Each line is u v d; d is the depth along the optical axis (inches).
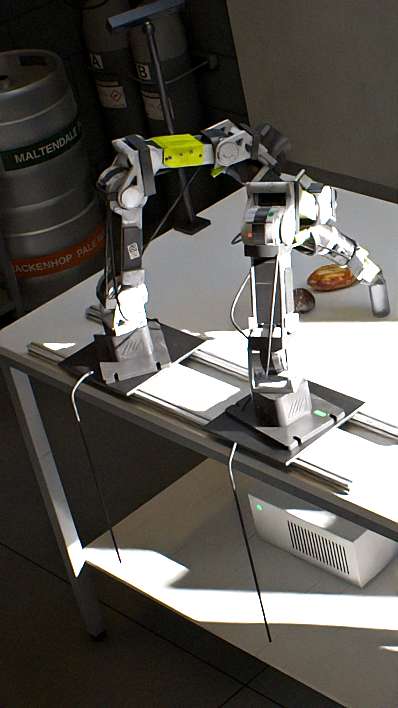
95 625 133.95
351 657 116.22
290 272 99.13
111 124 199.04
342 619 120.04
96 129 204.50
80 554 130.24
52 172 180.47
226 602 123.59
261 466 99.78
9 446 163.83
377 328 112.04
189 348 111.12
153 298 120.48
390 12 162.96
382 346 109.82
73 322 118.88
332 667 115.55
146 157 103.94
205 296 119.63
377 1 163.44
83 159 184.81
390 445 99.27
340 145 179.25
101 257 190.65
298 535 125.38
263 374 101.20
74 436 163.85
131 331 109.13
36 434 122.87
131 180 104.20
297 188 99.07
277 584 124.70
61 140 180.06
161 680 129.73
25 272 185.79
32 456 124.27
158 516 134.69
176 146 105.26
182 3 120.85
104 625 134.83
